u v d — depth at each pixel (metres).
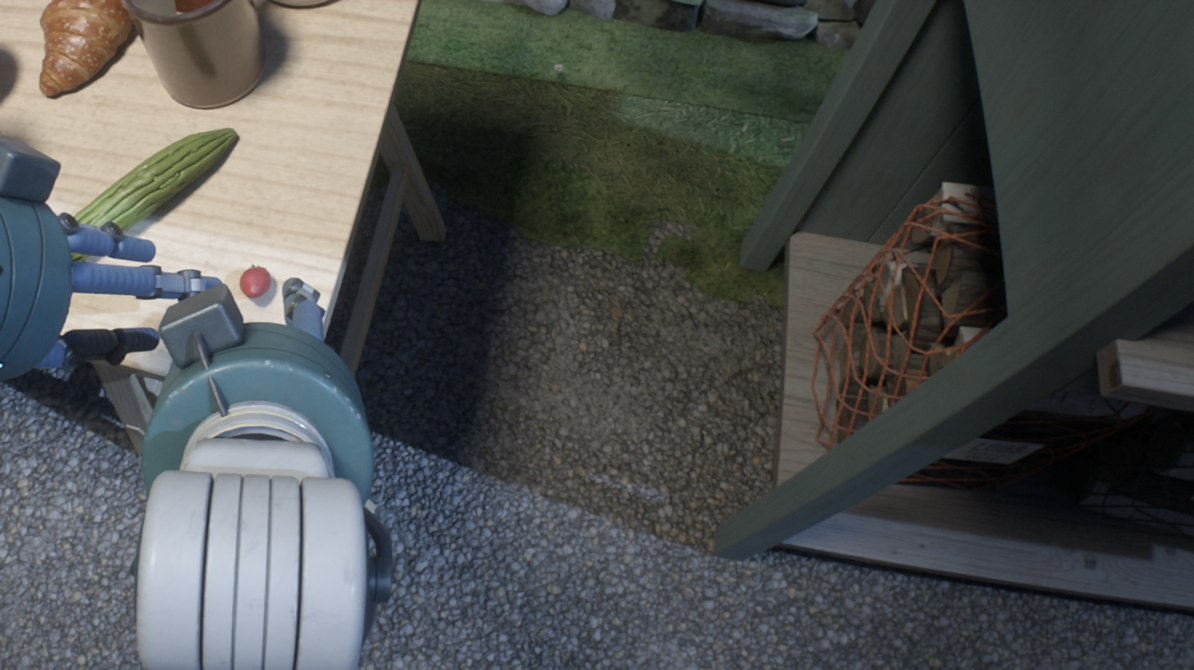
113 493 1.370
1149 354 0.422
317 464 0.326
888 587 1.072
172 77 0.735
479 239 1.496
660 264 1.408
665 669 1.086
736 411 1.256
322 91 0.754
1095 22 0.478
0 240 0.384
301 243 0.679
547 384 1.340
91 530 1.342
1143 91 0.419
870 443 0.717
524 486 1.263
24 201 0.419
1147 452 0.850
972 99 0.924
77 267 0.432
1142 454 0.858
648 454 1.251
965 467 0.937
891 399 0.947
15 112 0.804
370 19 0.788
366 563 0.270
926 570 0.982
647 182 1.495
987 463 0.987
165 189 0.695
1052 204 0.509
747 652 1.073
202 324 0.381
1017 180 0.563
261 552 0.260
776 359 1.284
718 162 1.488
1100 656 0.940
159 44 0.698
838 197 1.164
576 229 1.453
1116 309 0.410
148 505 0.275
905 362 0.864
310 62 0.773
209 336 0.382
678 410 1.276
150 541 0.262
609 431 1.281
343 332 1.450
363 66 0.760
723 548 1.107
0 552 1.345
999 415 0.557
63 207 0.737
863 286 1.096
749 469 1.206
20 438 1.447
